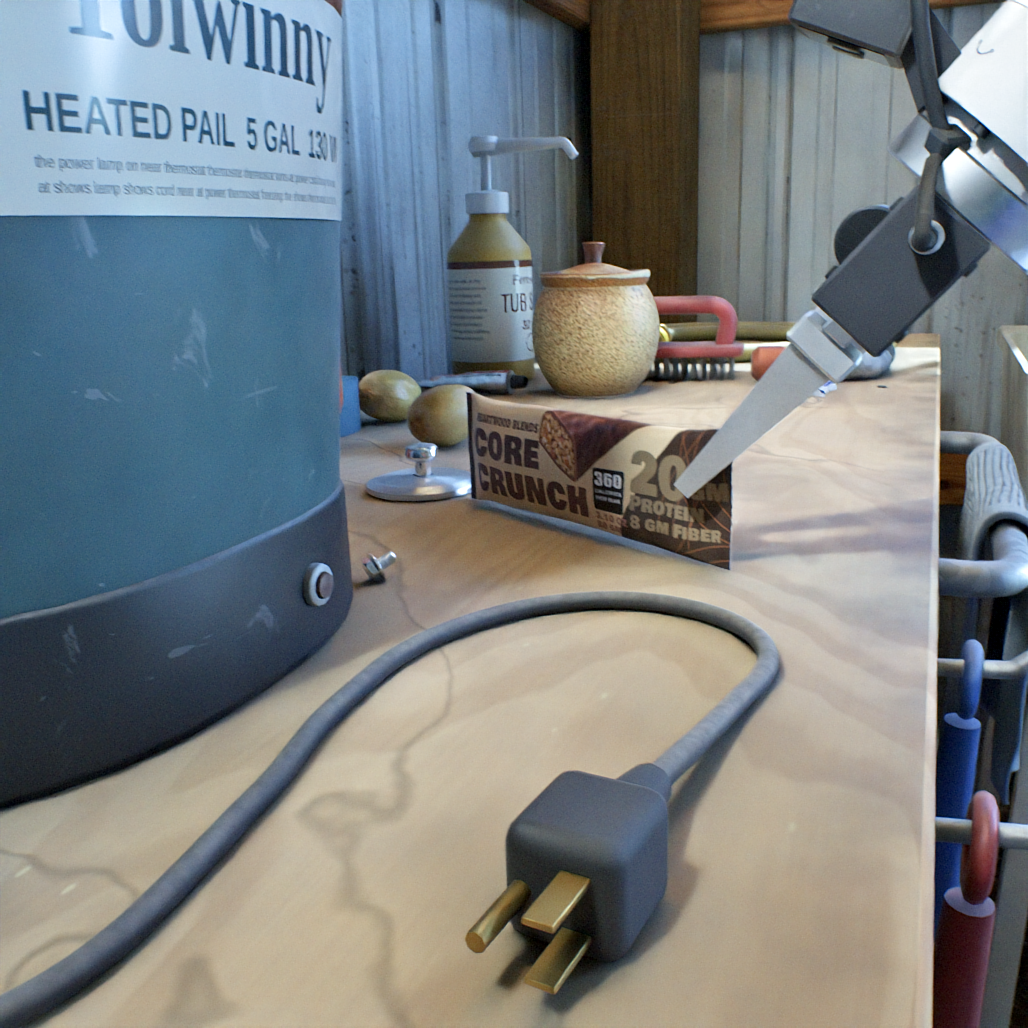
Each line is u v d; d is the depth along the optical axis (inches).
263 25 11.43
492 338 40.29
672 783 9.63
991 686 32.98
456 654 14.07
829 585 16.32
